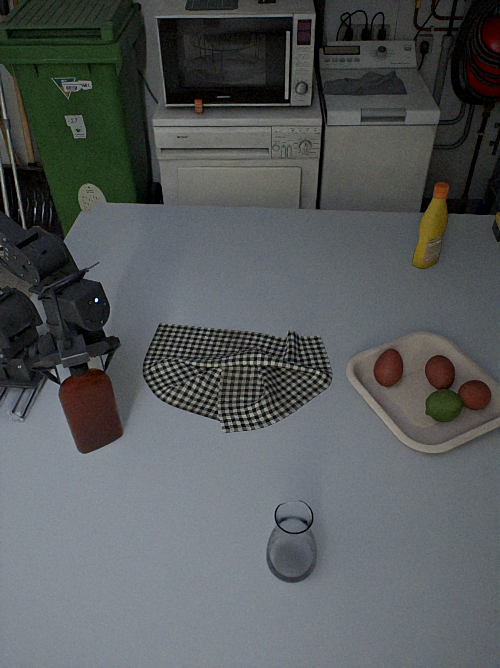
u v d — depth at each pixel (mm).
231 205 2264
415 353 1304
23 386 1211
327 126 2128
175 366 1289
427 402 1149
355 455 1114
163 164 2197
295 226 1706
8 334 1112
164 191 2273
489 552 968
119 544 990
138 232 1698
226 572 951
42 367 1018
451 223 1703
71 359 913
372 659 852
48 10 2339
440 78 2674
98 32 2247
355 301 1450
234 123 2066
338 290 1484
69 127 2485
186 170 2171
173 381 1261
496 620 889
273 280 1519
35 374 1235
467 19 2458
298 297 1466
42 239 928
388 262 1568
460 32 2508
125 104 2465
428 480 1071
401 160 2199
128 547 985
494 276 1515
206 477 1084
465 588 925
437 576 940
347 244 1634
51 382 1267
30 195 3074
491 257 1576
